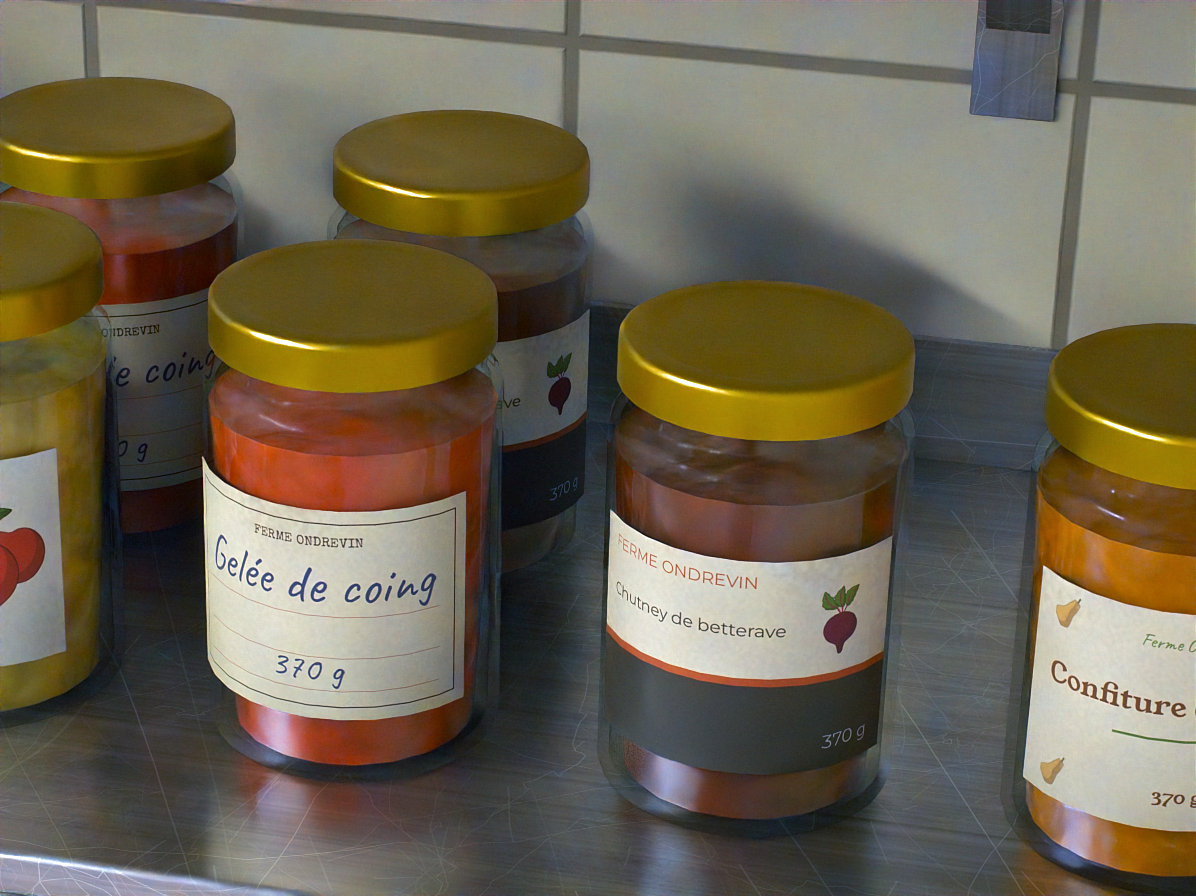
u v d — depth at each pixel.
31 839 0.732
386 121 0.853
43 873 0.727
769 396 0.692
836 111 0.907
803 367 0.706
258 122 0.947
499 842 0.737
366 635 0.738
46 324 0.741
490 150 0.835
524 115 0.928
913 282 0.923
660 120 0.919
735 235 0.929
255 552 0.737
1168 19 0.875
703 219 0.929
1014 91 0.889
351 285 0.744
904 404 0.715
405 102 0.934
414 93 0.932
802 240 0.925
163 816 0.743
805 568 0.709
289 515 0.727
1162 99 0.885
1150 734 0.703
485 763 0.770
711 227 0.930
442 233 0.808
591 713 0.794
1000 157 0.902
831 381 0.698
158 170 0.827
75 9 0.944
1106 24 0.880
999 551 0.886
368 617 0.737
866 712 0.736
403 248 0.766
